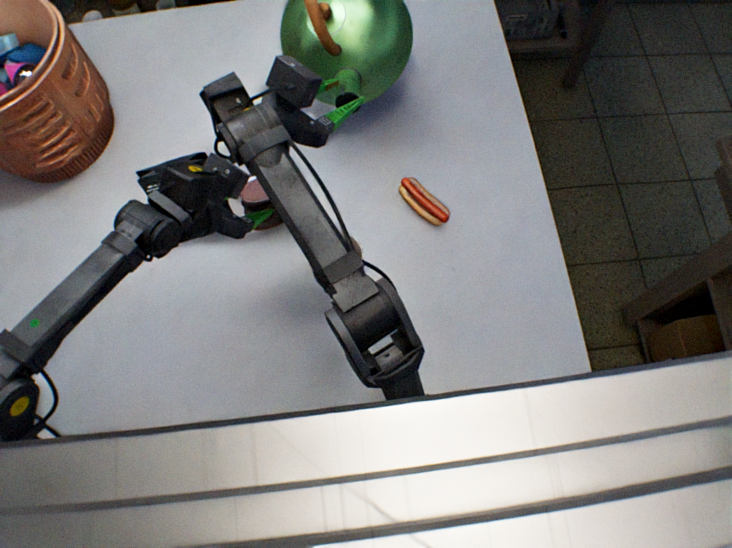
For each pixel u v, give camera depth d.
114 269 0.670
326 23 0.908
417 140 1.192
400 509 0.112
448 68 1.259
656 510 0.104
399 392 0.675
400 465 0.107
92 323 1.052
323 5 0.876
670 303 1.543
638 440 0.117
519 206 1.141
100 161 1.173
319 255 0.633
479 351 1.040
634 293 1.849
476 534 0.102
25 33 1.074
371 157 1.177
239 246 1.107
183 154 1.178
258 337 1.046
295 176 0.654
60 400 1.001
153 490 0.105
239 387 1.014
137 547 0.109
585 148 2.037
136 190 1.149
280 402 1.006
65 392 1.006
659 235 1.922
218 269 1.091
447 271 1.092
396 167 1.170
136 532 0.110
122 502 0.104
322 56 0.933
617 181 1.992
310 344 1.042
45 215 1.129
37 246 1.105
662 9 2.284
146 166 1.168
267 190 0.654
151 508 0.112
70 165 1.130
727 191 1.224
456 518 0.105
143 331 1.047
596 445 0.109
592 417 0.110
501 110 1.221
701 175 2.006
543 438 0.108
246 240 1.112
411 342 0.657
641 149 2.040
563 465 0.115
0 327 1.047
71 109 1.013
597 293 1.848
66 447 0.107
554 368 1.030
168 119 1.209
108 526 0.110
